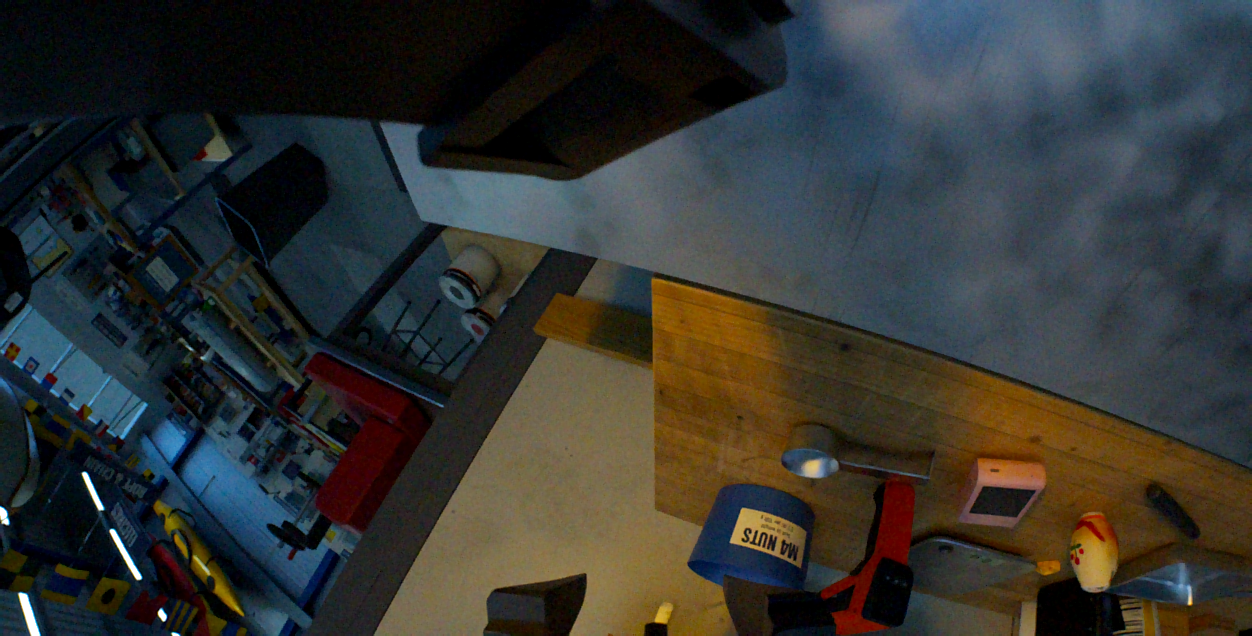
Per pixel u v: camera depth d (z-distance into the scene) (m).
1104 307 0.166
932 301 0.223
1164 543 0.262
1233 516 0.190
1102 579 0.247
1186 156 0.097
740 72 0.071
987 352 0.228
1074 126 0.122
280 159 1.765
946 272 0.206
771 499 0.493
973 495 0.302
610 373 0.953
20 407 2.854
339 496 0.973
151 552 5.147
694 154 0.223
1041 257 0.170
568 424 0.888
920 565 0.479
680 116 0.088
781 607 0.179
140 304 3.936
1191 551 0.236
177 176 2.861
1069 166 0.134
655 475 0.622
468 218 0.339
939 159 0.166
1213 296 0.120
